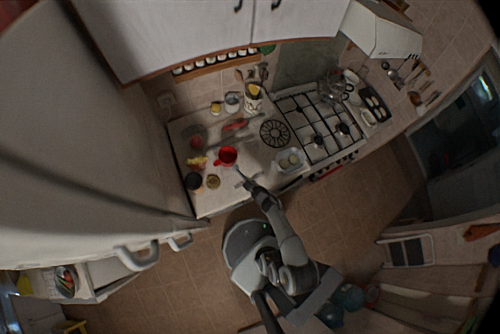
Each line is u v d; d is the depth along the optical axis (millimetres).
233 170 843
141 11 220
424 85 571
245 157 948
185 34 301
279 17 311
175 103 942
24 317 649
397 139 1831
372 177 1696
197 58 390
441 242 541
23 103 91
